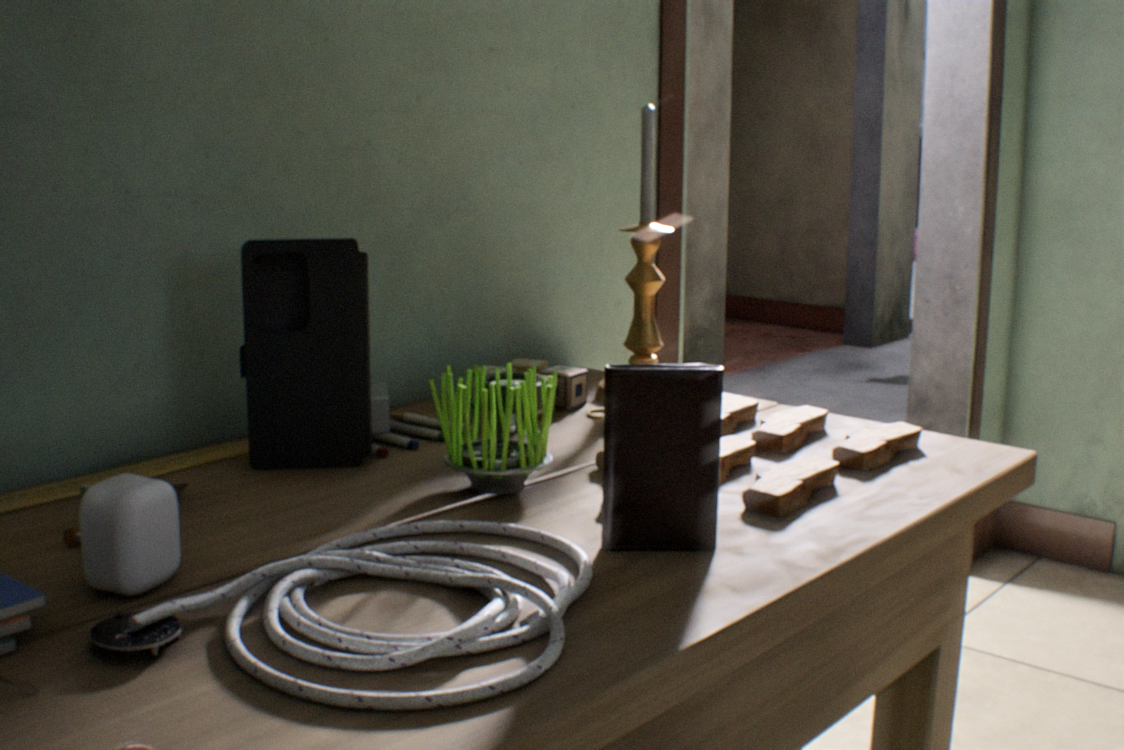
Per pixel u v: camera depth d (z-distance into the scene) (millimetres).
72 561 703
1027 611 2035
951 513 840
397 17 1056
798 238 4837
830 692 795
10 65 803
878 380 3899
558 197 1248
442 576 679
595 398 1142
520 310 1228
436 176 1118
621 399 722
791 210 4840
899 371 4051
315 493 845
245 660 567
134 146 884
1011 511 2325
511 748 508
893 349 4445
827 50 4626
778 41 4764
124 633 583
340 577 687
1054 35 2142
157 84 891
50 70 825
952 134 2102
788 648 740
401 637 596
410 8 1065
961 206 2111
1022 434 2295
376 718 527
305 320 895
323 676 567
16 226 823
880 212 4380
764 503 811
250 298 872
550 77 1214
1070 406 2223
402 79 1071
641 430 725
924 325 2192
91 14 842
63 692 540
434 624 629
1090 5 2089
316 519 790
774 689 734
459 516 803
